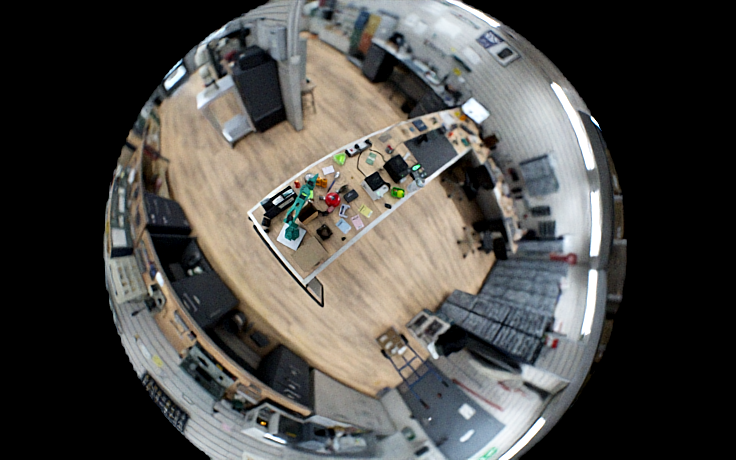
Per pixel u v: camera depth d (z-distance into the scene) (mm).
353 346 1949
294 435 563
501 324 1260
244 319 1426
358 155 1086
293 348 1682
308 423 871
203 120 1059
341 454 772
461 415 1068
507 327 1170
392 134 1179
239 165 1418
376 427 1225
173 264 987
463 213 2583
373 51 1261
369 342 2024
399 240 2128
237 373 712
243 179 1455
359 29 923
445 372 1909
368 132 1955
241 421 504
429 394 1711
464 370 1709
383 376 2128
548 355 565
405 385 2137
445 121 1418
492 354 1153
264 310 1578
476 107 1281
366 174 1110
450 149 1418
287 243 933
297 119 1413
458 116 1534
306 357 1735
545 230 1488
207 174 1253
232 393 652
